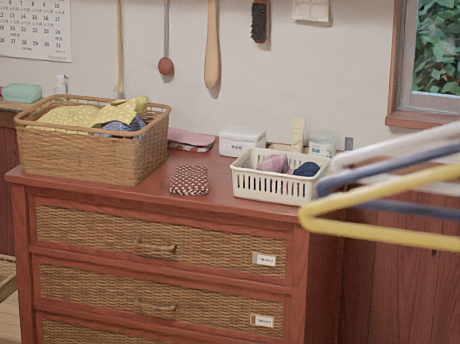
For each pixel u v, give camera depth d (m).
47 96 3.158
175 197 2.580
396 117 2.810
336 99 2.876
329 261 2.866
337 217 2.898
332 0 2.788
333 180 0.660
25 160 2.704
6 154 3.263
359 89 2.846
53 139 2.652
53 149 2.667
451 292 2.947
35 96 3.096
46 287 2.832
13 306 3.181
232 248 2.609
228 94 2.971
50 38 3.079
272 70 2.906
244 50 2.912
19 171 2.732
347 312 3.071
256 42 2.853
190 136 2.954
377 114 2.853
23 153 2.744
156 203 2.597
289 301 2.602
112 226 2.700
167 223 2.643
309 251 2.531
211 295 2.676
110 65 3.057
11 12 3.091
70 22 3.043
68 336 2.859
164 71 2.953
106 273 2.746
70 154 2.658
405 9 2.793
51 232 2.767
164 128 2.773
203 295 2.684
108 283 2.760
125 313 2.769
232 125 2.916
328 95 2.879
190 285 2.677
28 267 2.800
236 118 2.987
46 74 3.134
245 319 2.664
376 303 3.032
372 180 0.700
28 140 2.678
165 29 2.928
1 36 3.129
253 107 2.960
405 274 2.973
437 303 2.972
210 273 2.647
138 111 2.756
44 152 2.677
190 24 2.937
